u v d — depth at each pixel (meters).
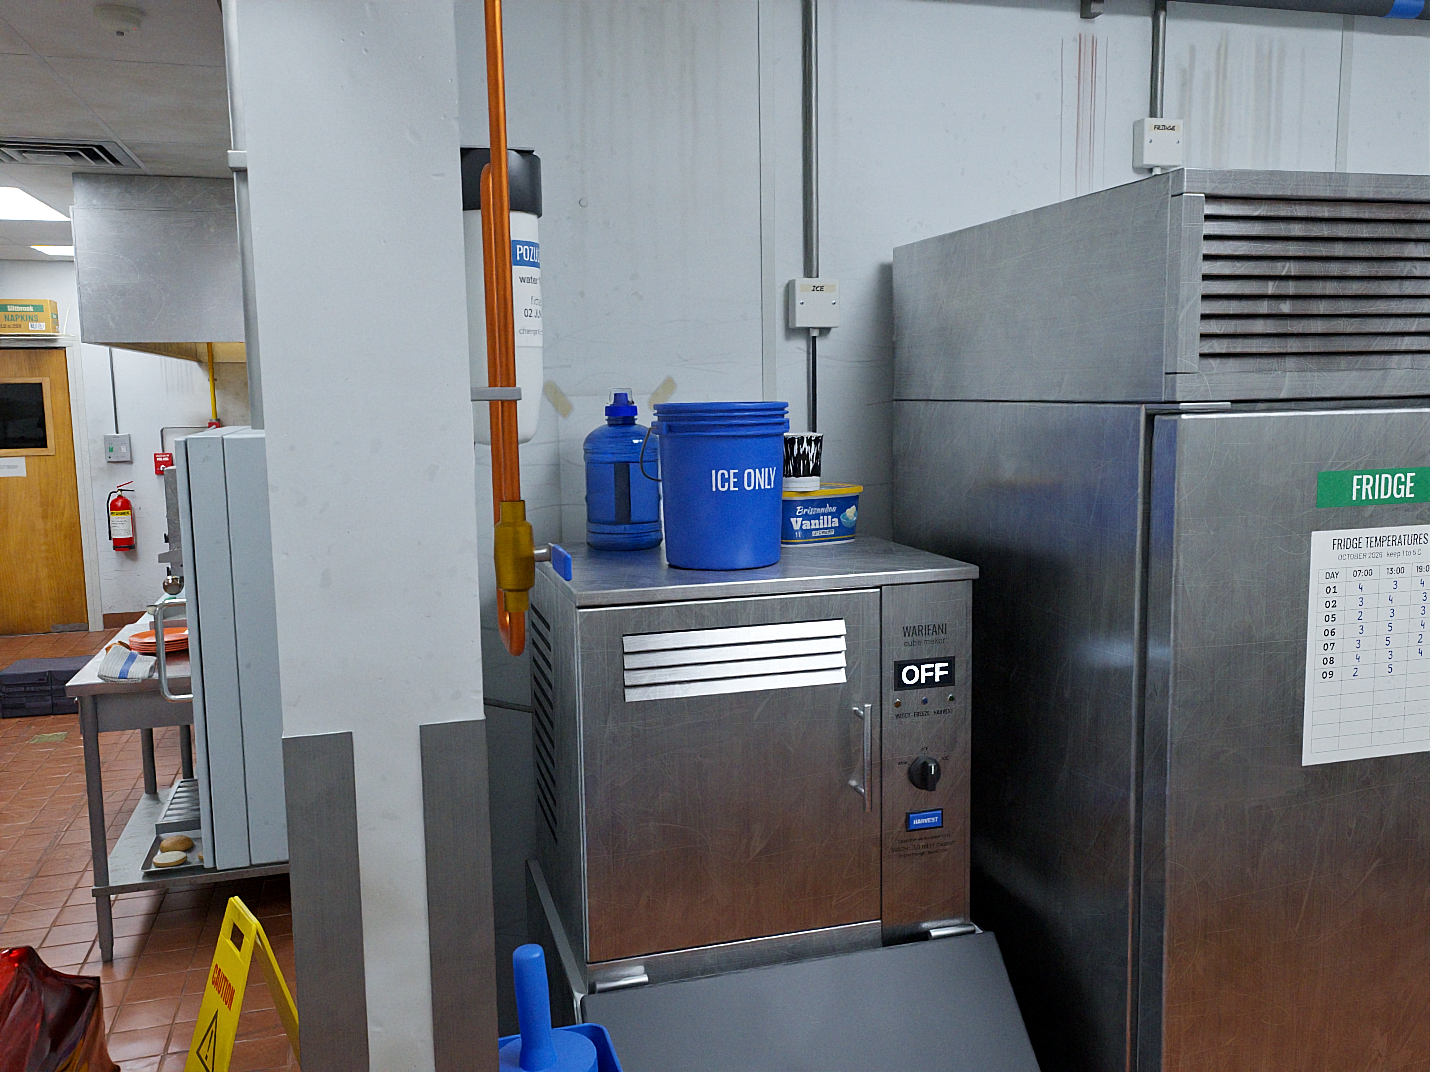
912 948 1.701
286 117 0.865
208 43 3.396
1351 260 1.472
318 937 0.935
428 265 0.904
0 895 4.299
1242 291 1.425
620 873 1.599
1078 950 1.673
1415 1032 1.617
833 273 2.153
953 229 2.209
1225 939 1.512
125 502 8.902
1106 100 2.267
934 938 1.731
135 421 8.996
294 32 0.860
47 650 8.421
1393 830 1.568
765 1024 1.599
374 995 0.954
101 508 8.997
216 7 3.084
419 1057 0.970
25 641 8.751
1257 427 1.440
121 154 4.915
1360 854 1.558
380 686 0.928
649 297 2.064
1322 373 1.465
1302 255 1.443
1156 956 1.507
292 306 0.880
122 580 9.093
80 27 3.239
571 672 1.604
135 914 4.114
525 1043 1.142
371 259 0.892
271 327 0.878
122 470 9.008
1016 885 1.827
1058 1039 1.736
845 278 2.160
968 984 1.687
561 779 1.744
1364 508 1.498
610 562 1.794
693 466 1.673
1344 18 2.389
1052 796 1.716
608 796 1.583
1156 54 2.266
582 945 1.629
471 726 0.950
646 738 1.589
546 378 2.030
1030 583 1.743
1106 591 1.564
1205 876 1.493
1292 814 1.520
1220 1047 1.528
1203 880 1.492
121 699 3.731
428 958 0.963
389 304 0.899
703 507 1.677
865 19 2.117
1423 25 2.446
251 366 1.330
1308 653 1.498
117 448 8.927
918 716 1.703
